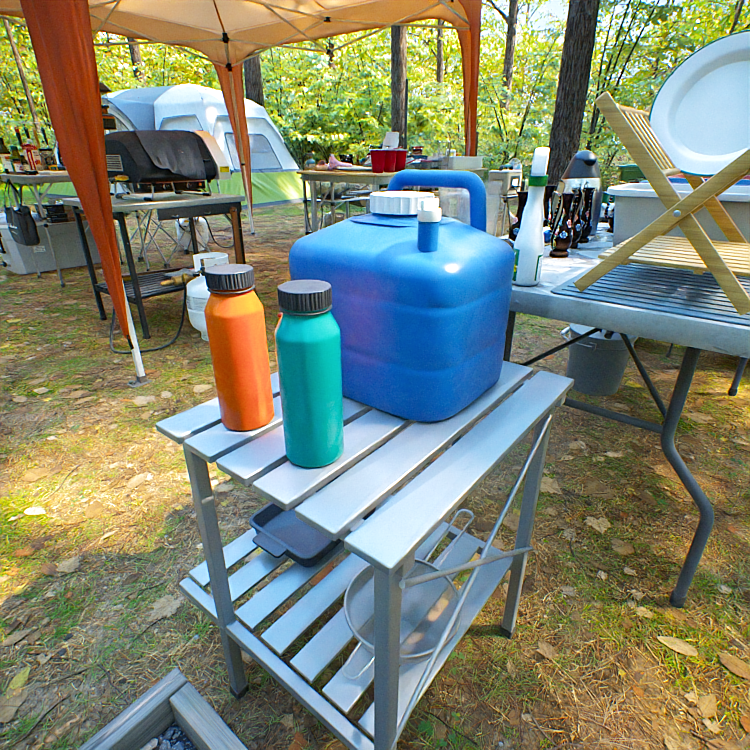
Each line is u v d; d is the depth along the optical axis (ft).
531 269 2.881
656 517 4.582
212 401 2.411
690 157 2.814
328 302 1.687
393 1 12.911
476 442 2.076
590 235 4.729
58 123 5.790
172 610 3.640
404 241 2.049
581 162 4.511
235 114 17.894
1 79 79.027
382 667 1.822
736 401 6.703
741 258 2.607
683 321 2.398
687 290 2.781
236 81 17.487
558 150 29.007
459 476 1.858
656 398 3.422
